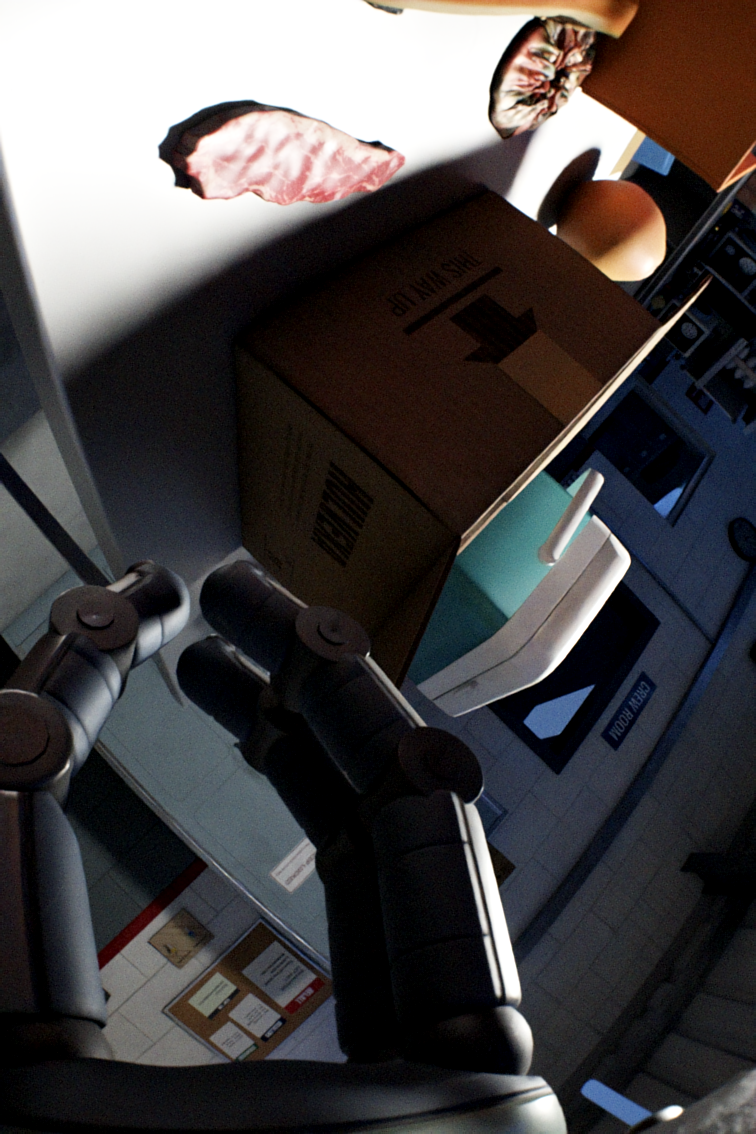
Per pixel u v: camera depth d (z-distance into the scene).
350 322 0.315
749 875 2.407
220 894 2.410
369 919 0.104
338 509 0.372
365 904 0.107
